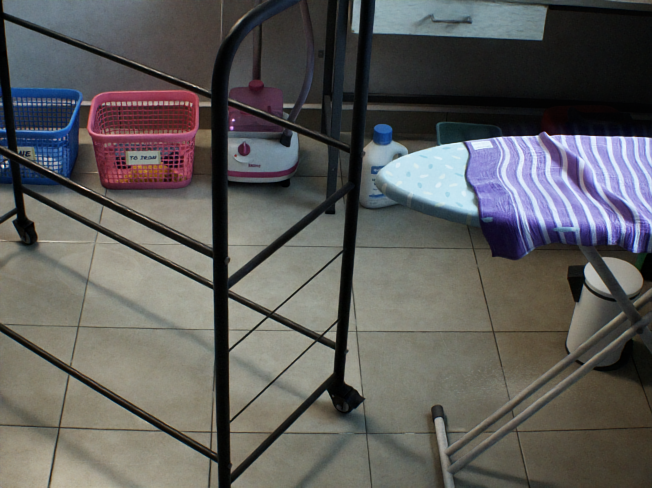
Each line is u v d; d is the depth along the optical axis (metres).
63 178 2.219
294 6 3.682
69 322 3.048
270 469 2.649
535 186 2.142
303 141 3.912
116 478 2.590
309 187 3.673
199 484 2.594
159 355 2.962
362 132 2.336
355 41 3.773
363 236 3.463
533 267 3.377
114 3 3.637
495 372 2.978
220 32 3.727
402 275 3.311
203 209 3.536
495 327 3.134
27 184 3.601
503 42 3.799
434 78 3.875
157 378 2.888
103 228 3.061
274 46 3.770
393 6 3.101
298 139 3.921
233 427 2.759
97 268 3.256
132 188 3.604
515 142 2.272
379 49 3.796
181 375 2.903
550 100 3.879
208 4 3.661
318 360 2.984
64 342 2.978
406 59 3.824
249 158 3.556
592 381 2.963
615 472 2.685
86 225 3.091
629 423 2.832
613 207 2.093
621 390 2.937
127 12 3.660
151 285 3.206
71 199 3.543
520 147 2.259
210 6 3.666
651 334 2.437
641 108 3.903
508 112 3.965
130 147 3.491
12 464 2.596
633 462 2.715
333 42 3.690
